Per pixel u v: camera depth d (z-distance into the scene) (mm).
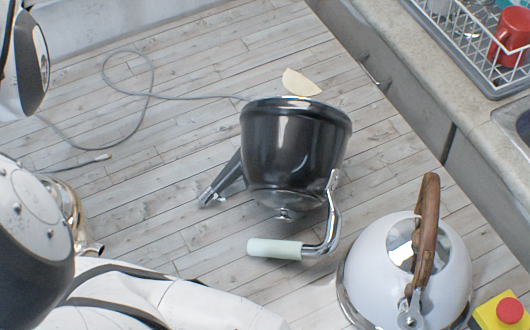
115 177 1186
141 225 1129
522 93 1305
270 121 1039
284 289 1062
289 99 1035
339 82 1321
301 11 1442
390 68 1477
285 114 1032
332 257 1096
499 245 1108
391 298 950
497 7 1451
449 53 1353
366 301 980
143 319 487
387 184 1180
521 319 972
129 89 1308
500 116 1266
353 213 1145
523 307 984
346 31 1604
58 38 1446
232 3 1457
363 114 1273
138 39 1391
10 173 329
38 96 680
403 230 973
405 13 1438
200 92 1304
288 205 1060
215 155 1215
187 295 620
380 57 1500
